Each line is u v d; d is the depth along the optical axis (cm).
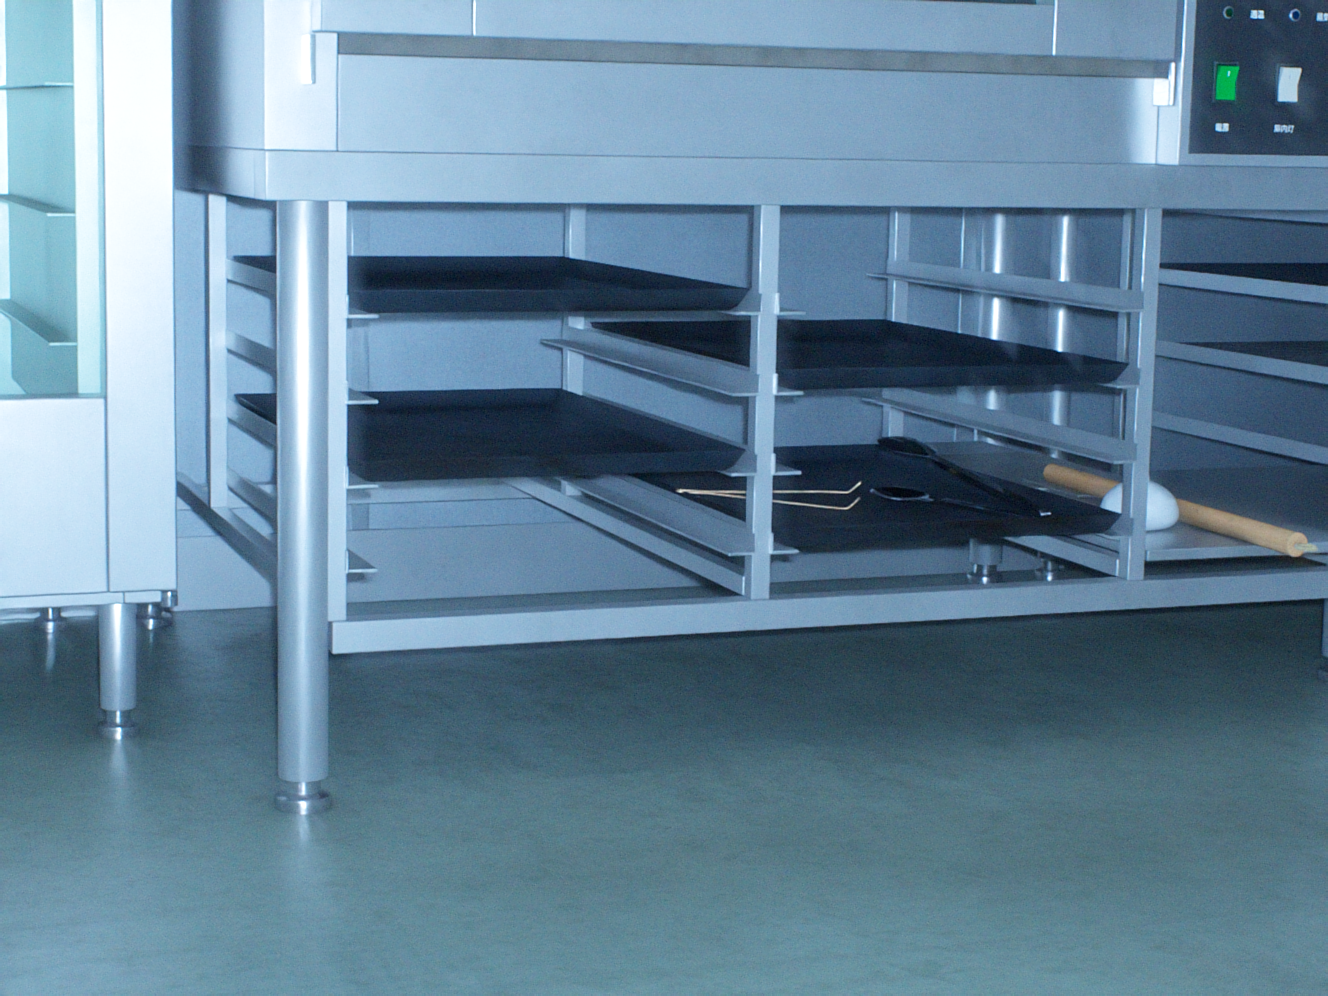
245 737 262.3
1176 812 240.6
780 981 190.5
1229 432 330.5
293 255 226.5
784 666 302.5
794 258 352.8
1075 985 191.0
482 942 198.2
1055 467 308.3
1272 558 387.9
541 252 339.4
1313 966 196.5
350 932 200.0
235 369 326.9
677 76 237.0
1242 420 383.1
